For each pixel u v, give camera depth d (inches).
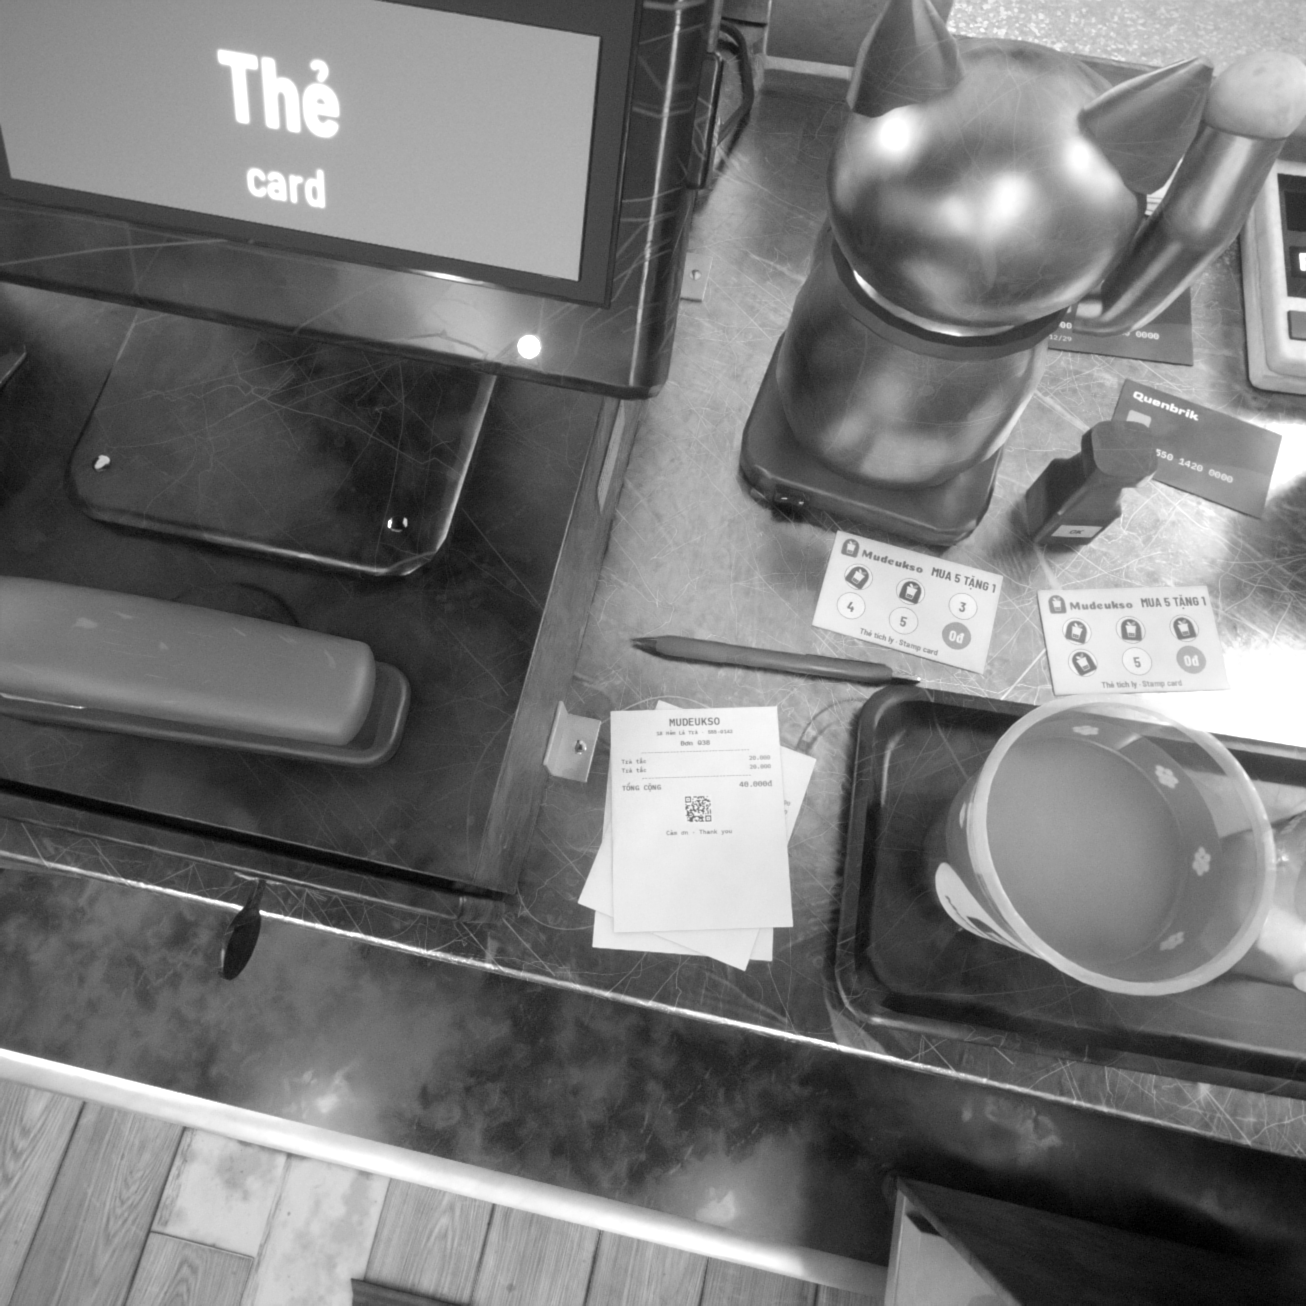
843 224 12.21
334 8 4.99
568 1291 41.21
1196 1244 41.86
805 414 15.83
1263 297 18.49
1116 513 16.32
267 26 5.09
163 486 12.83
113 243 5.93
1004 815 12.45
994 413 14.39
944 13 19.10
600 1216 42.04
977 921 12.82
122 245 5.93
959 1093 43.79
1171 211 11.50
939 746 16.11
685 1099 43.67
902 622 16.95
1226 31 65.38
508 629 12.64
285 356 13.50
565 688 15.95
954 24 65.51
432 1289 41.23
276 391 13.31
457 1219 42.09
